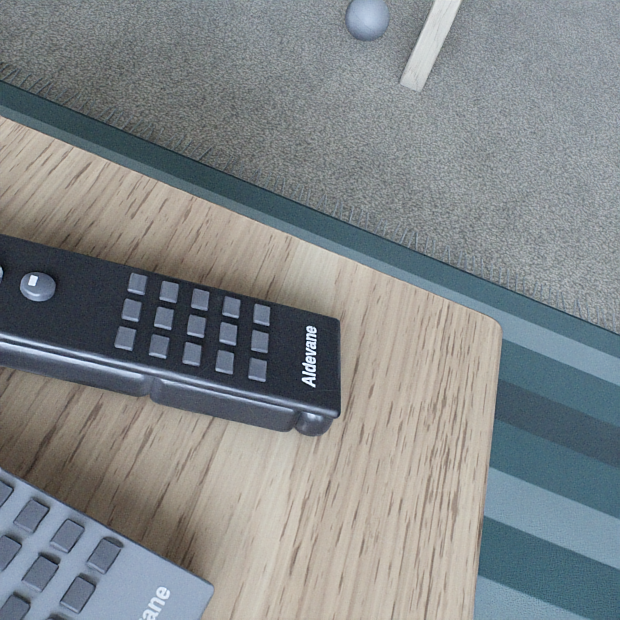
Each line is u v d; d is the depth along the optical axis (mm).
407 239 1183
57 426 299
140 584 250
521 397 1034
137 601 246
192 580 255
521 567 873
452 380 369
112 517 282
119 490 289
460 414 357
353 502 313
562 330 1139
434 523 317
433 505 323
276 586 283
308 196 1176
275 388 313
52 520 255
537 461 974
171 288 328
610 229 1346
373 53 1498
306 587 286
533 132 1477
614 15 1930
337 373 326
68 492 283
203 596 253
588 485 972
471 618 297
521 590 855
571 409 1045
